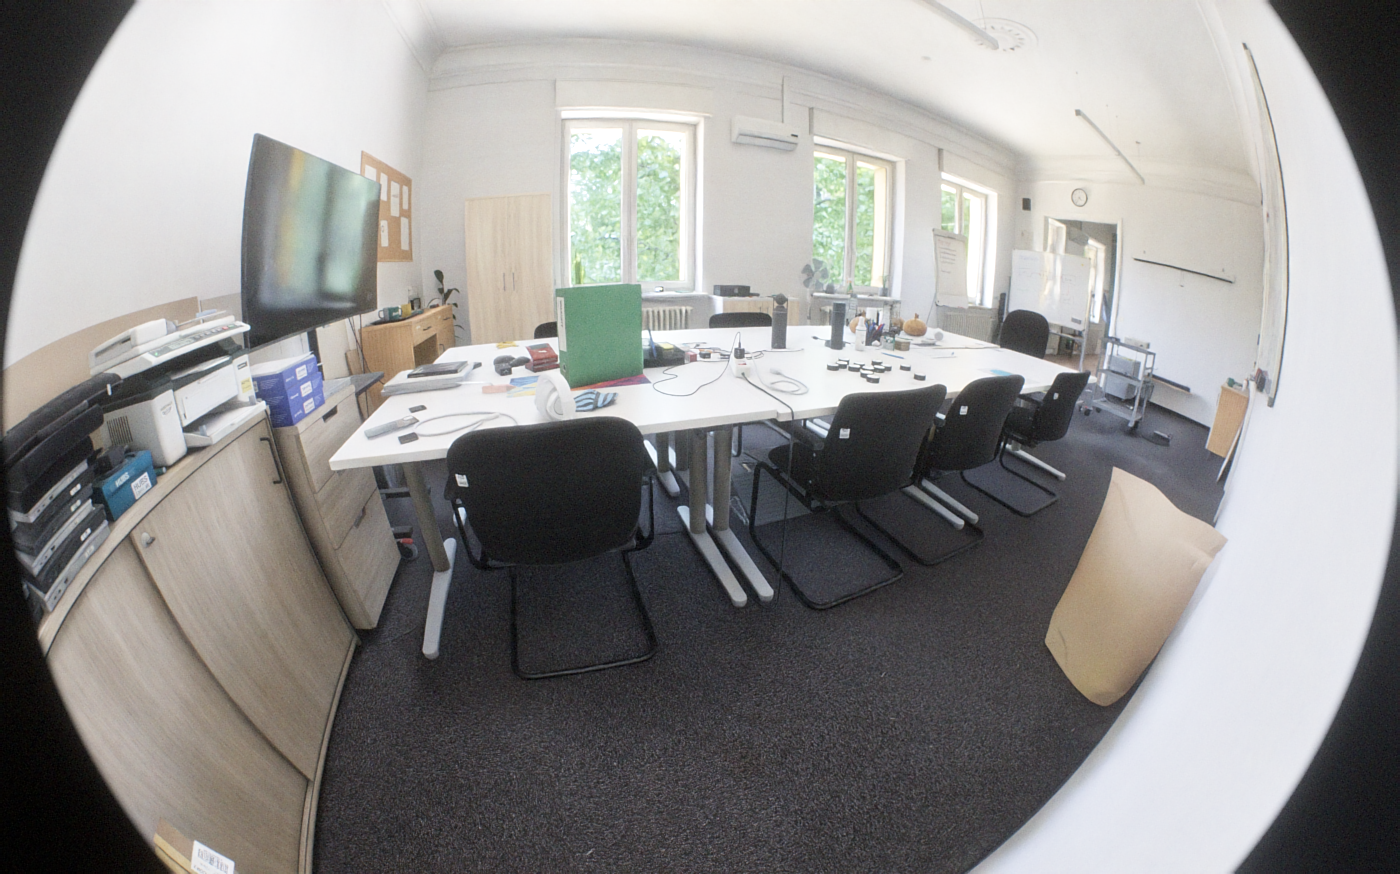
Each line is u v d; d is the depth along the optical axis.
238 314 1.002
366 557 1.183
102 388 0.188
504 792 0.734
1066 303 3.440
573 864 0.579
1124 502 0.880
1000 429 1.608
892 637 1.280
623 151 4.071
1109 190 3.950
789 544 1.831
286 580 0.759
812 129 4.305
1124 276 4.117
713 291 4.694
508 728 0.929
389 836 0.497
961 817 0.618
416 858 0.470
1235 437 1.831
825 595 1.513
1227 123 1.100
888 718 0.975
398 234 2.873
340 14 1.074
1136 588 0.739
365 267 1.639
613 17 2.795
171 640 0.272
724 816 0.735
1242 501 0.512
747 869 0.592
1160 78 1.388
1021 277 3.952
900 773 0.795
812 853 0.618
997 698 0.950
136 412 0.323
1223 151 1.553
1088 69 2.002
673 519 2.020
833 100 4.304
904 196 5.051
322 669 0.793
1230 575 0.307
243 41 0.480
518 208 3.402
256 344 0.835
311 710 0.657
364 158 2.005
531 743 0.896
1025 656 1.076
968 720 0.905
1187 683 0.223
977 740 0.831
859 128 4.434
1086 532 1.678
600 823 0.698
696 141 4.274
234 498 0.604
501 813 0.673
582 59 3.364
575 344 1.332
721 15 2.828
